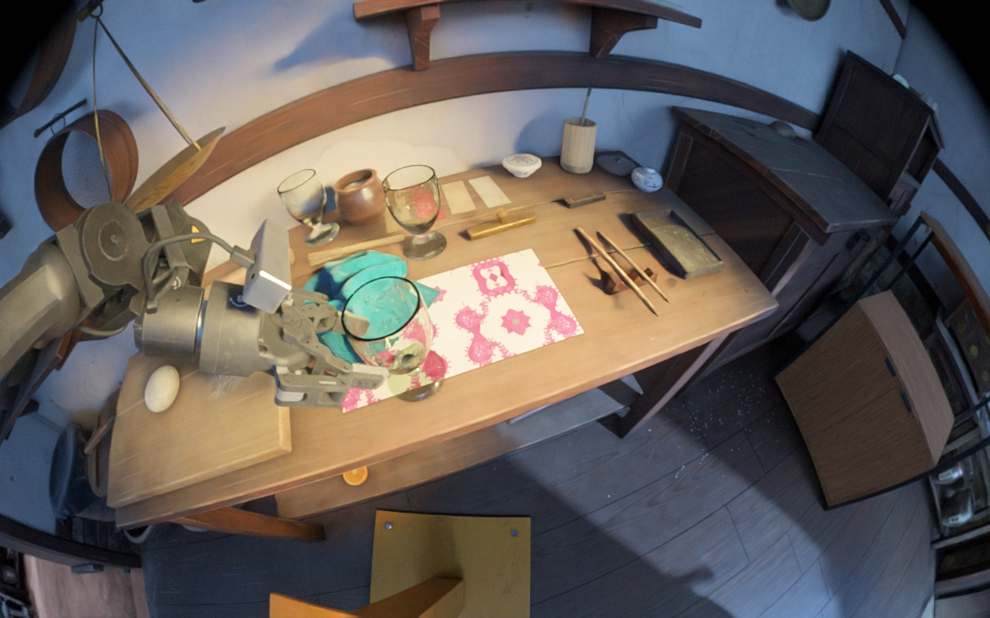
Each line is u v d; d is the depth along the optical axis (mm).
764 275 596
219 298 182
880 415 589
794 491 917
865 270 1106
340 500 840
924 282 681
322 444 361
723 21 366
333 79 397
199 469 309
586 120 546
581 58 474
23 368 225
